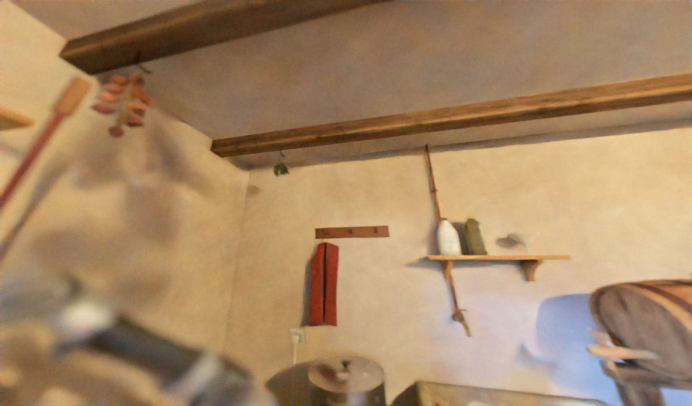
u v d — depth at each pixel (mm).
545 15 665
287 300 1296
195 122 1177
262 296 1337
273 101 1022
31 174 636
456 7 643
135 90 618
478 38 733
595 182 1149
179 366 265
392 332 1122
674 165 1098
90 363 723
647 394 785
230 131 1260
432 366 1039
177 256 1056
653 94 873
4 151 594
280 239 1441
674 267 969
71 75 740
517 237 1050
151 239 946
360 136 1164
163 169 1026
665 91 860
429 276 1172
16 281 196
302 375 1146
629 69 855
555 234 1110
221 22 608
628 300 761
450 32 714
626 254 1021
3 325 186
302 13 586
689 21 683
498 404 908
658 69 856
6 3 619
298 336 1179
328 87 940
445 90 959
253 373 1201
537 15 665
